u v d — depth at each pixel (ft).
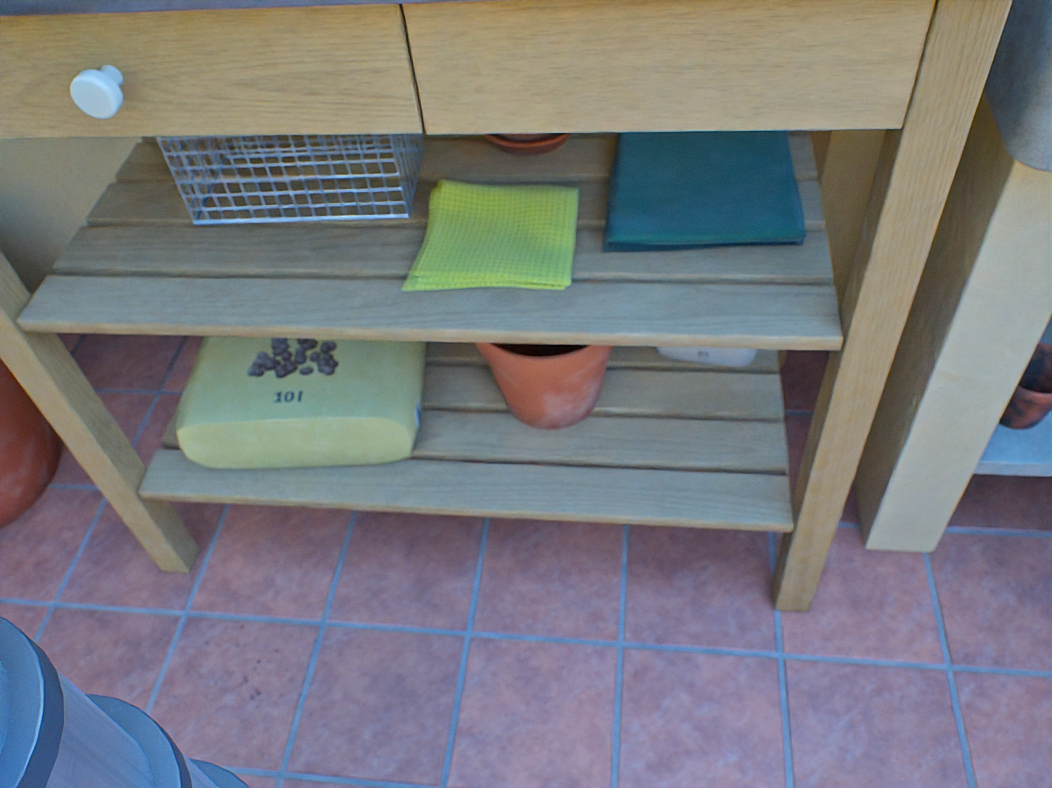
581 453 3.644
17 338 3.020
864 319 2.514
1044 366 3.527
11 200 4.696
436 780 3.479
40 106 2.295
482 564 4.097
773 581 3.838
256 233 3.170
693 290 2.784
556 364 3.299
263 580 4.138
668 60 2.010
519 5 1.955
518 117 2.164
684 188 3.058
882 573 3.888
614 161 3.161
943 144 2.080
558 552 4.098
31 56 2.187
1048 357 3.499
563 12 1.955
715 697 3.596
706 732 3.509
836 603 3.816
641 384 3.859
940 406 3.216
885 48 1.932
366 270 2.989
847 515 4.093
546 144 3.247
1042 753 3.350
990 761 3.348
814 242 2.880
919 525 3.778
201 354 3.794
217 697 3.782
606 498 3.490
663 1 1.911
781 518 3.362
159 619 4.051
